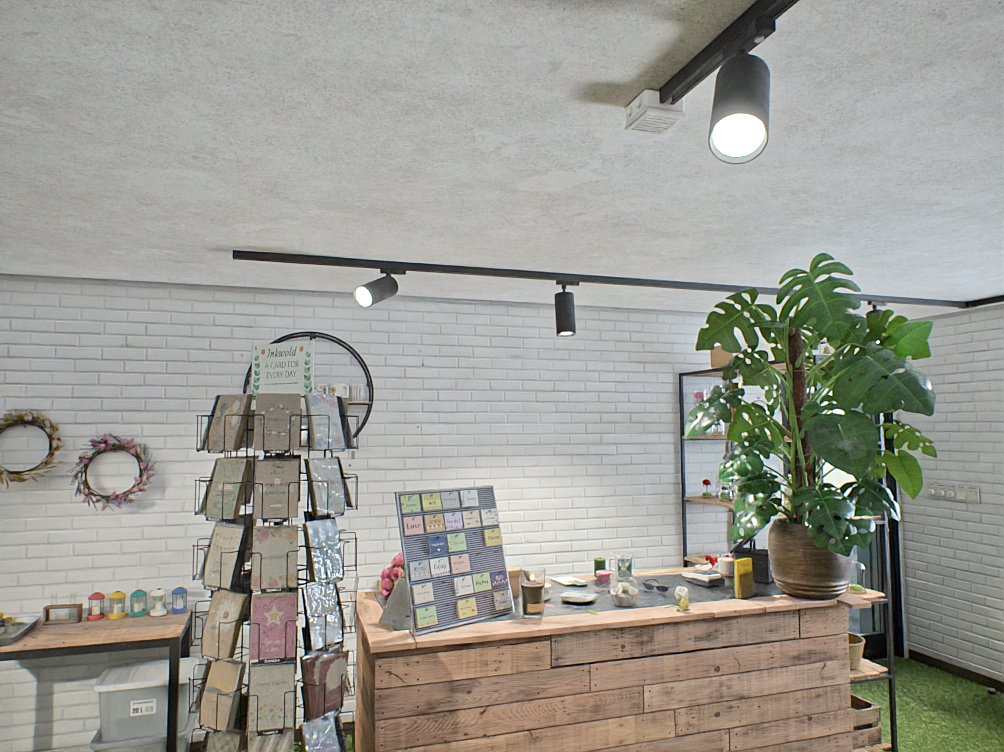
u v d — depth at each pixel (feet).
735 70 3.929
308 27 4.173
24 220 8.021
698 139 5.824
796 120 5.465
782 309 9.409
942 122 5.505
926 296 12.937
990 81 4.848
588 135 5.738
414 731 7.424
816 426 8.834
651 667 8.338
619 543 13.638
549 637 7.991
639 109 4.998
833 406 8.892
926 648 15.143
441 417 12.729
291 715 6.394
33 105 5.163
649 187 6.992
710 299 13.182
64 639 9.534
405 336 12.639
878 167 6.464
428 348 12.754
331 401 7.100
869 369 8.605
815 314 8.905
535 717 7.845
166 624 10.252
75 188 6.958
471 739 7.610
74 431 10.901
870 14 4.056
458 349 12.928
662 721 8.328
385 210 7.707
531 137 5.774
